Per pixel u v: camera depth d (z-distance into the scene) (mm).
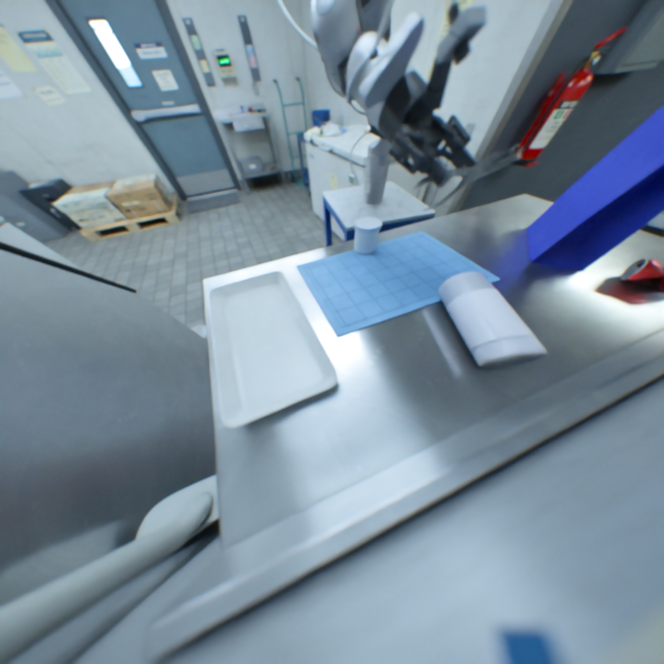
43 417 340
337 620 108
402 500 167
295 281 503
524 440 187
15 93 2052
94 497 360
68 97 2179
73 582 193
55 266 474
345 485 248
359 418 295
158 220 2866
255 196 3211
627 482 114
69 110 2245
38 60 1959
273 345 382
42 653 222
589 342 347
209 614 137
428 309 417
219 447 284
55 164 2520
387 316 407
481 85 1111
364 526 159
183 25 2081
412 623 91
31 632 161
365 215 762
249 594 141
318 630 107
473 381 318
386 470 246
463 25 196
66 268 494
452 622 84
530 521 116
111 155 2626
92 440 392
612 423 179
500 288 441
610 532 92
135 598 261
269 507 240
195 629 134
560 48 919
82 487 350
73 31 1904
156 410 565
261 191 3338
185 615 138
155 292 1840
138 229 2655
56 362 389
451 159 305
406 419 290
